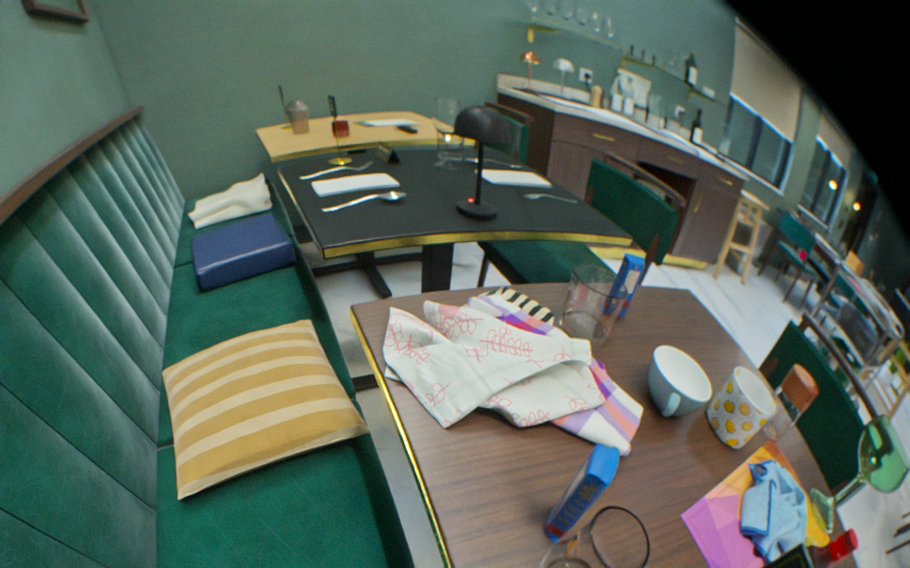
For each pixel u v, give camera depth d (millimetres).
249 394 725
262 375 739
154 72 985
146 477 767
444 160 841
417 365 446
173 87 1083
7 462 412
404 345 469
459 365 415
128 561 634
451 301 520
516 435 408
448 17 799
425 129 1059
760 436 345
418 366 446
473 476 394
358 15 834
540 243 1035
